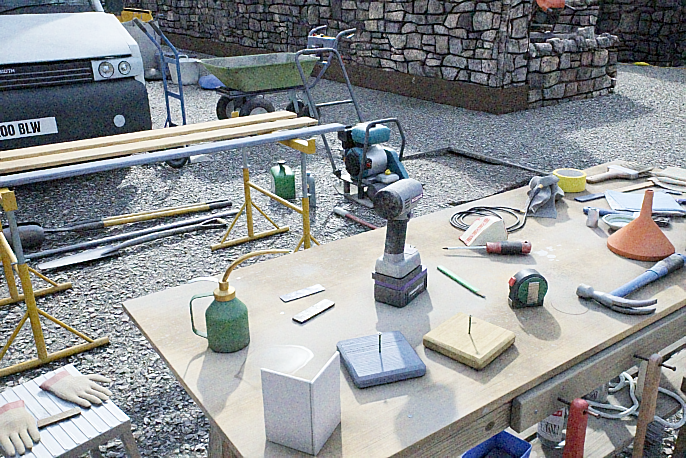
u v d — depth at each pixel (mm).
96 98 4528
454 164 5294
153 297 1355
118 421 1593
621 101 7458
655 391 1208
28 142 4329
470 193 4613
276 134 2982
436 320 1246
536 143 5712
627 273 1430
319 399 880
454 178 4871
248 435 942
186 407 2273
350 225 3899
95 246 3654
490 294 1344
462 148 5598
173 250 3581
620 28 10454
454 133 6113
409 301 1309
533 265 1475
